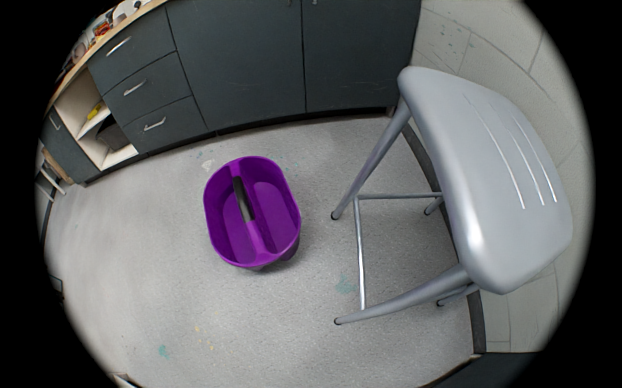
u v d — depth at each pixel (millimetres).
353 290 646
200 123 845
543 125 223
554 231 98
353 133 1013
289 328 577
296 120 1059
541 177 136
